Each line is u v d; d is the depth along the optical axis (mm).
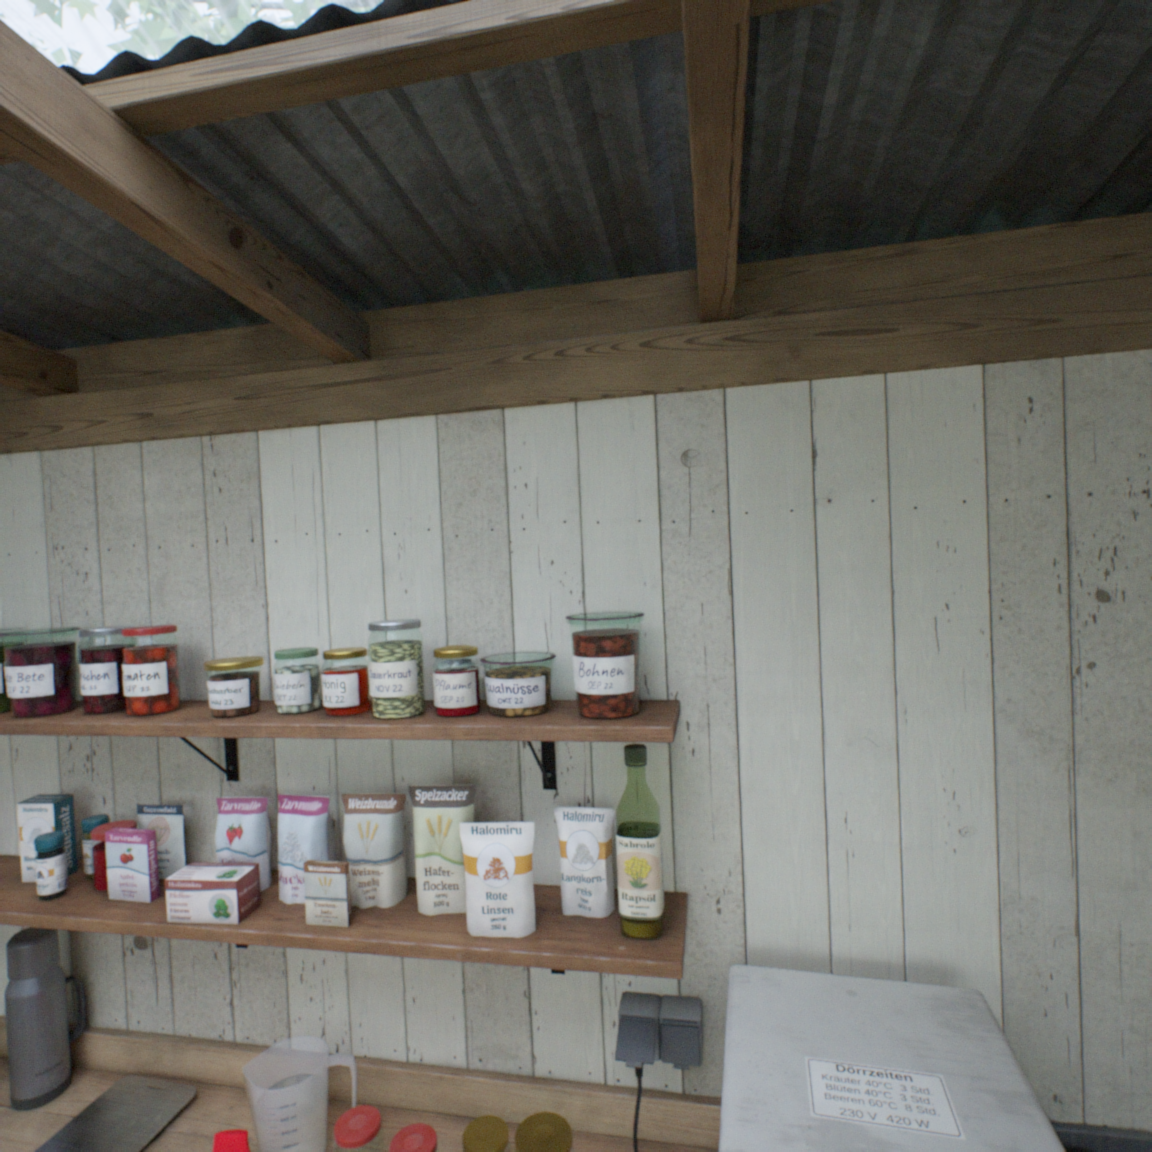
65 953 1358
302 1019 1255
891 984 956
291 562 1231
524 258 1100
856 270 1063
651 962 916
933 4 648
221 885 1062
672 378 1071
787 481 1055
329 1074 1220
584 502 1120
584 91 759
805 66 737
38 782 1359
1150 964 976
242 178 890
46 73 637
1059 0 663
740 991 956
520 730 964
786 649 1063
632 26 627
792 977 982
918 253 1045
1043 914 1001
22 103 613
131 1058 1305
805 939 1071
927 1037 851
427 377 1152
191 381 1244
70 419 1299
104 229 976
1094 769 982
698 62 567
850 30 674
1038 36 704
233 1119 1187
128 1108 1199
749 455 1065
